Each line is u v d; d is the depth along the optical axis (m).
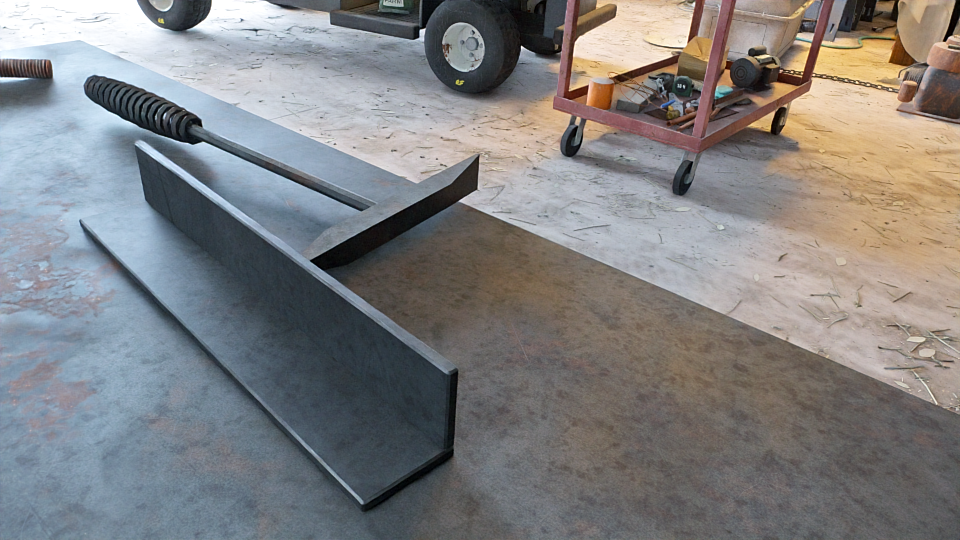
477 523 0.221
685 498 0.235
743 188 2.671
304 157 0.460
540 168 2.714
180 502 0.221
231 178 0.425
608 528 0.223
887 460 0.256
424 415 0.242
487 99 3.402
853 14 5.259
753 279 2.093
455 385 0.228
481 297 0.331
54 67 0.588
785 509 0.234
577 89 2.813
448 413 0.232
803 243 2.313
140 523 0.214
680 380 0.288
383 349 0.247
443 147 2.836
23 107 0.505
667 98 2.812
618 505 0.231
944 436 0.269
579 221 2.345
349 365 0.270
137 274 0.321
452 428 0.237
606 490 0.236
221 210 0.312
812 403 0.281
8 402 0.254
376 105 3.224
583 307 0.329
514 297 0.333
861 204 2.609
